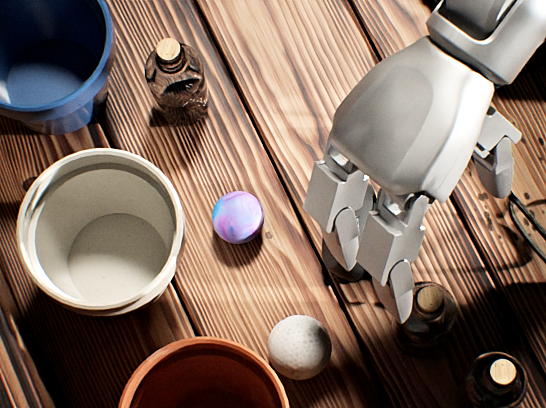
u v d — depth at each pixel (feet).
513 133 2.914
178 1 3.541
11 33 3.408
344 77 3.475
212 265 3.349
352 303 3.318
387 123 2.747
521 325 3.296
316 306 3.316
